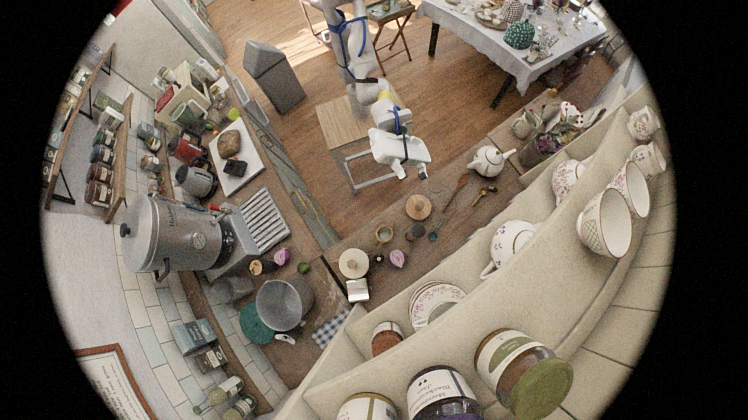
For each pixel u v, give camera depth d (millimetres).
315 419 197
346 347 437
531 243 219
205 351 635
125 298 438
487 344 186
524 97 1843
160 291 613
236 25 3026
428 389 160
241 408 513
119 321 367
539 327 191
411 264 825
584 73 1798
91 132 478
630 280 154
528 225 393
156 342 458
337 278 909
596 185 212
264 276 896
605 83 1706
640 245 167
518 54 1144
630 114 210
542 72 1278
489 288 215
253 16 3002
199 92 1065
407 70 2093
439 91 1981
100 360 212
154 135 932
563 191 422
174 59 998
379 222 878
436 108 1941
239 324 826
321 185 1925
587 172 220
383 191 1834
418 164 536
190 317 682
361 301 791
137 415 200
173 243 504
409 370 207
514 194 818
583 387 108
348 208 1845
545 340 185
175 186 844
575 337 174
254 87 2372
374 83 529
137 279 533
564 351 173
